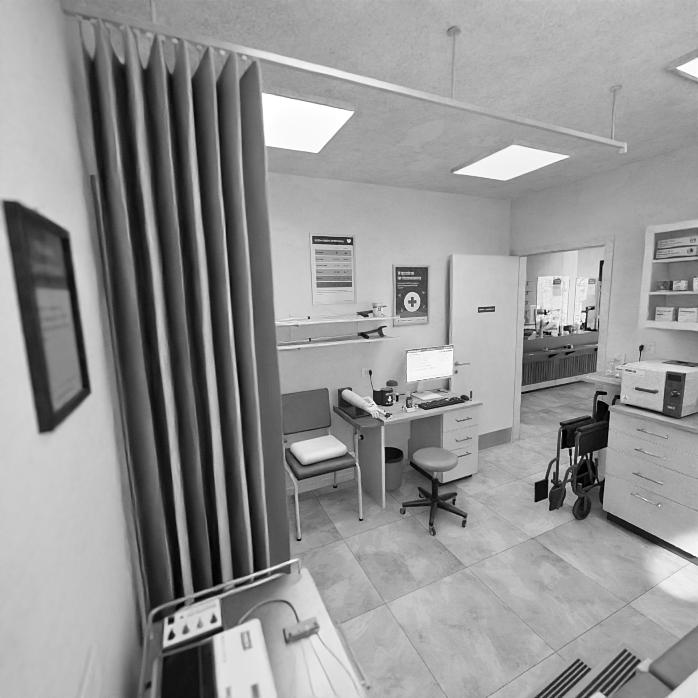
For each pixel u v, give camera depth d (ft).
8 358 1.486
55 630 1.683
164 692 2.298
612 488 8.399
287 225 9.320
